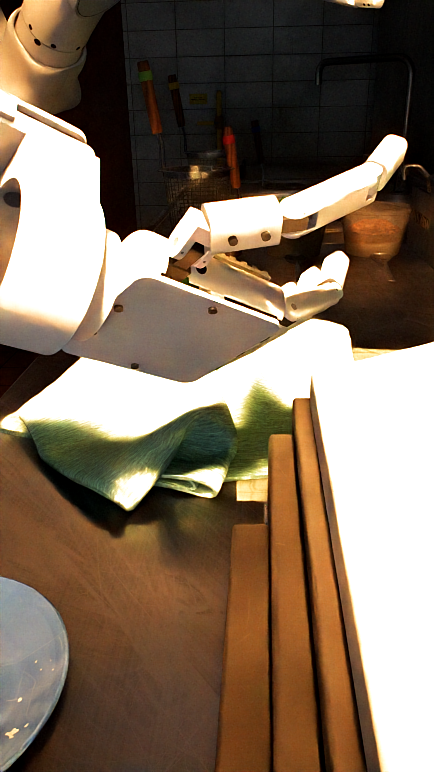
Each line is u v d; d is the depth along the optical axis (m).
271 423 0.482
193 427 0.407
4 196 0.264
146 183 2.719
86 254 0.233
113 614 0.310
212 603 0.316
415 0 1.836
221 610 0.311
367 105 2.525
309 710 0.169
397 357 0.288
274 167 2.526
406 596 0.158
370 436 0.233
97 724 0.254
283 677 0.179
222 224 0.239
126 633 0.298
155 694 0.267
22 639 0.285
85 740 0.247
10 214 0.270
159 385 0.531
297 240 1.010
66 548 0.358
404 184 1.734
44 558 0.350
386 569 0.168
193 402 0.436
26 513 0.390
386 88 2.262
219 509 0.390
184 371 0.327
